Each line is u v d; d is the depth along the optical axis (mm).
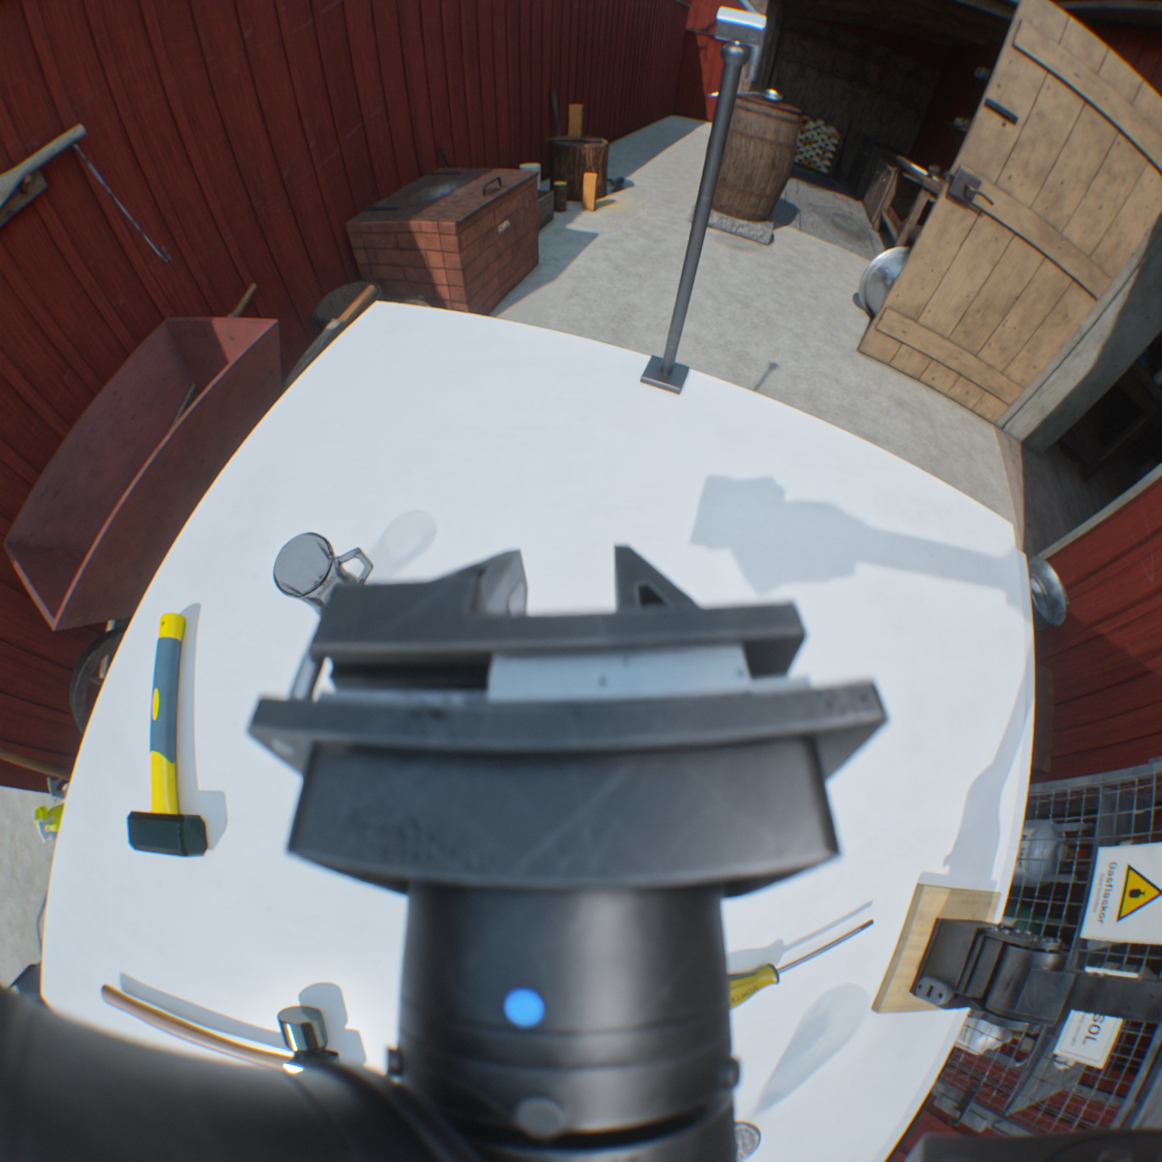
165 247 724
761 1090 258
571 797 57
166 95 376
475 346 638
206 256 881
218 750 386
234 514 506
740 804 54
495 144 1881
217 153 671
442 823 54
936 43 1412
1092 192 522
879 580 504
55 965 192
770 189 1945
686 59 3511
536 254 1904
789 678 72
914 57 1739
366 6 625
